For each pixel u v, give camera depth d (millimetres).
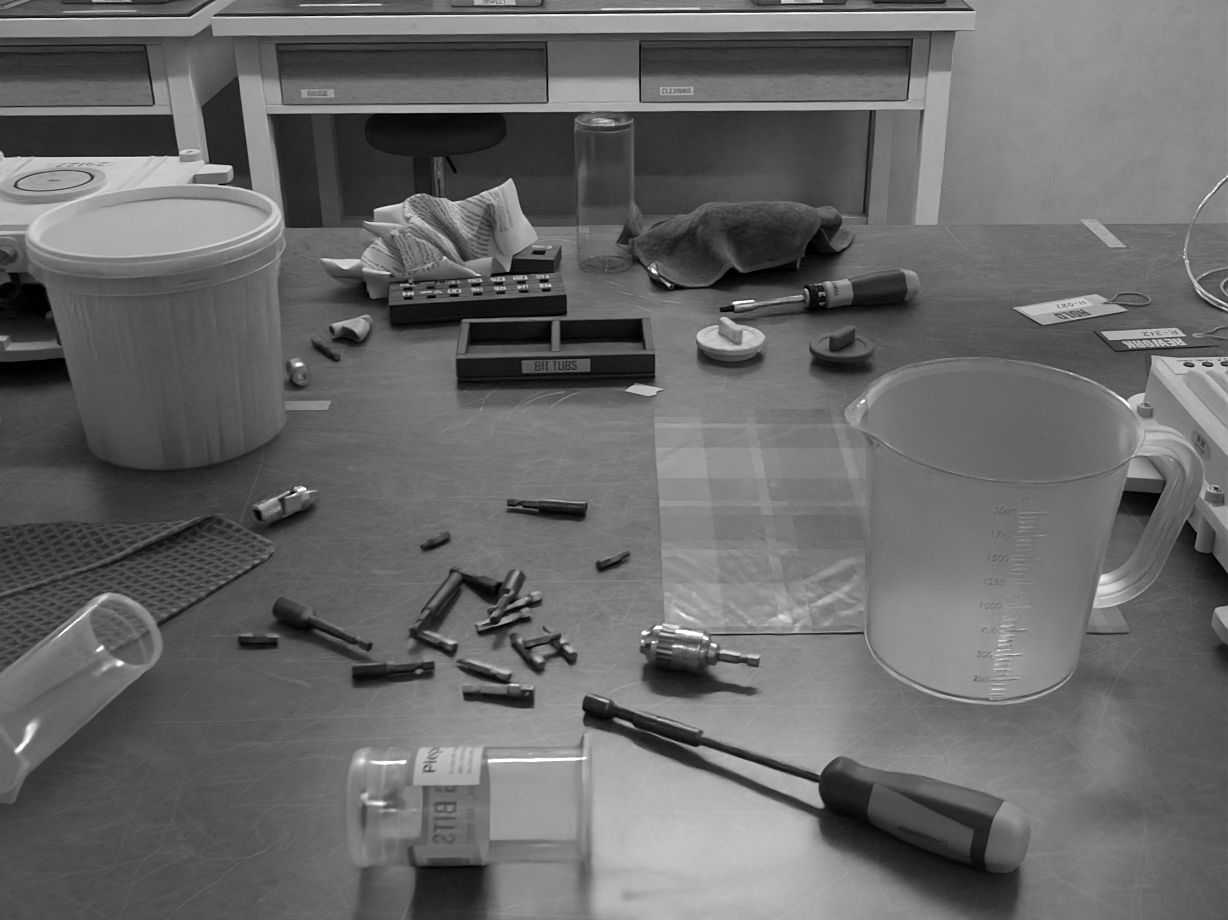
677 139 3864
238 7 3022
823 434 1177
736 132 3853
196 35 3115
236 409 1135
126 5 3057
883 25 2942
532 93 3057
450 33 2961
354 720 845
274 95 3068
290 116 3850
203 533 1038
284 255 1594
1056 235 1630
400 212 1558
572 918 703
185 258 1050
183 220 1148
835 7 2952
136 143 3889
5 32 2972
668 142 3868
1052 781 791
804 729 834
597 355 1272
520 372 1276
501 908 710
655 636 877
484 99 3064
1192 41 3730
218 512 1072
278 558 1012
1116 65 3760
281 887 724
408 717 847
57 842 755
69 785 796
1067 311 1416
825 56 3034
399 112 3081
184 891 722
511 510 1070
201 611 952
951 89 3794
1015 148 3862
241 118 3854
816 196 3929
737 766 805
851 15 2934
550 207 3953
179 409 1109
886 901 711
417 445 1169
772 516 1056
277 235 1122
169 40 3014
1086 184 3904
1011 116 3824
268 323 1141
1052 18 3708
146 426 1114
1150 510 1061
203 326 1086
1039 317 1403
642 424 1200
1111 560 998
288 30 2963
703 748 819
